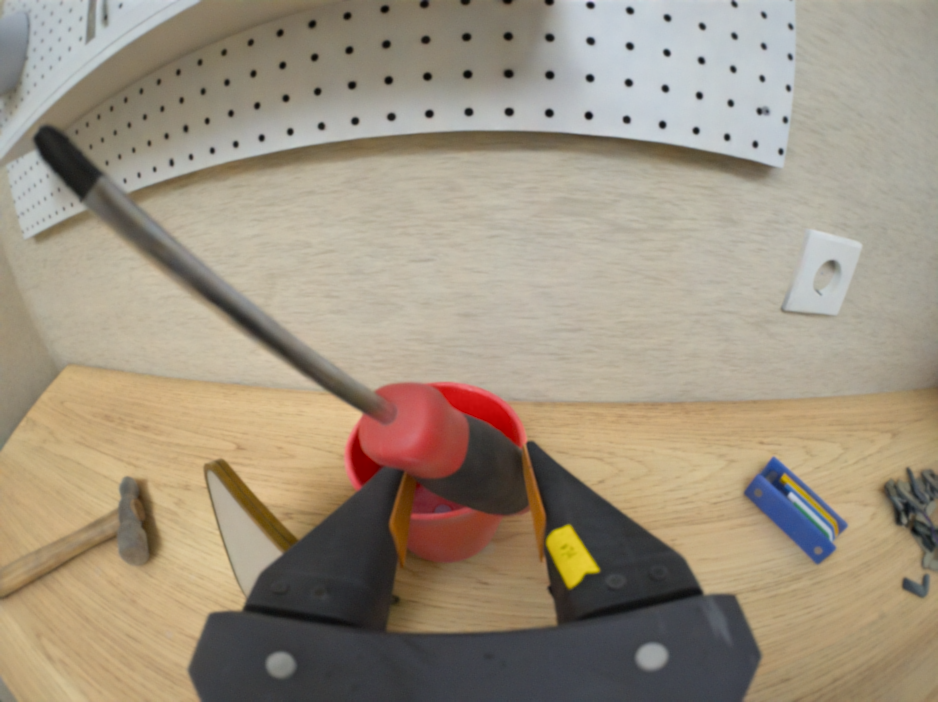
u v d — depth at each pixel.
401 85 0.214
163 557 0.229
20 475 0.245
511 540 0.269
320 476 0.315
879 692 0.080
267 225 0.298
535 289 0.319
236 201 0.285
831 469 0.276
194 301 0.351
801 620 0.171
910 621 0.113
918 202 0.201
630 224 0.278
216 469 0.162
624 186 0.261
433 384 0.269
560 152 0.252
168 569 0.221
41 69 0.148
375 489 0.120
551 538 0.097
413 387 0.106
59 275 0.340
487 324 0.343
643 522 0.271
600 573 0.078
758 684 0.143
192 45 0.168
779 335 0.321
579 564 0.082
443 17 0.185
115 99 0.198
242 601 0.214
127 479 0.265
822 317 0.302
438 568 0.251
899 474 0.242
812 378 0.349
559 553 0.090
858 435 0.301
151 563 0.221
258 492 0.297
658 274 0.300
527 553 0.259
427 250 0.306
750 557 0.228
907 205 0.208
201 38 0.161
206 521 0.266
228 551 0.197
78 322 0.390
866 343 0.312
